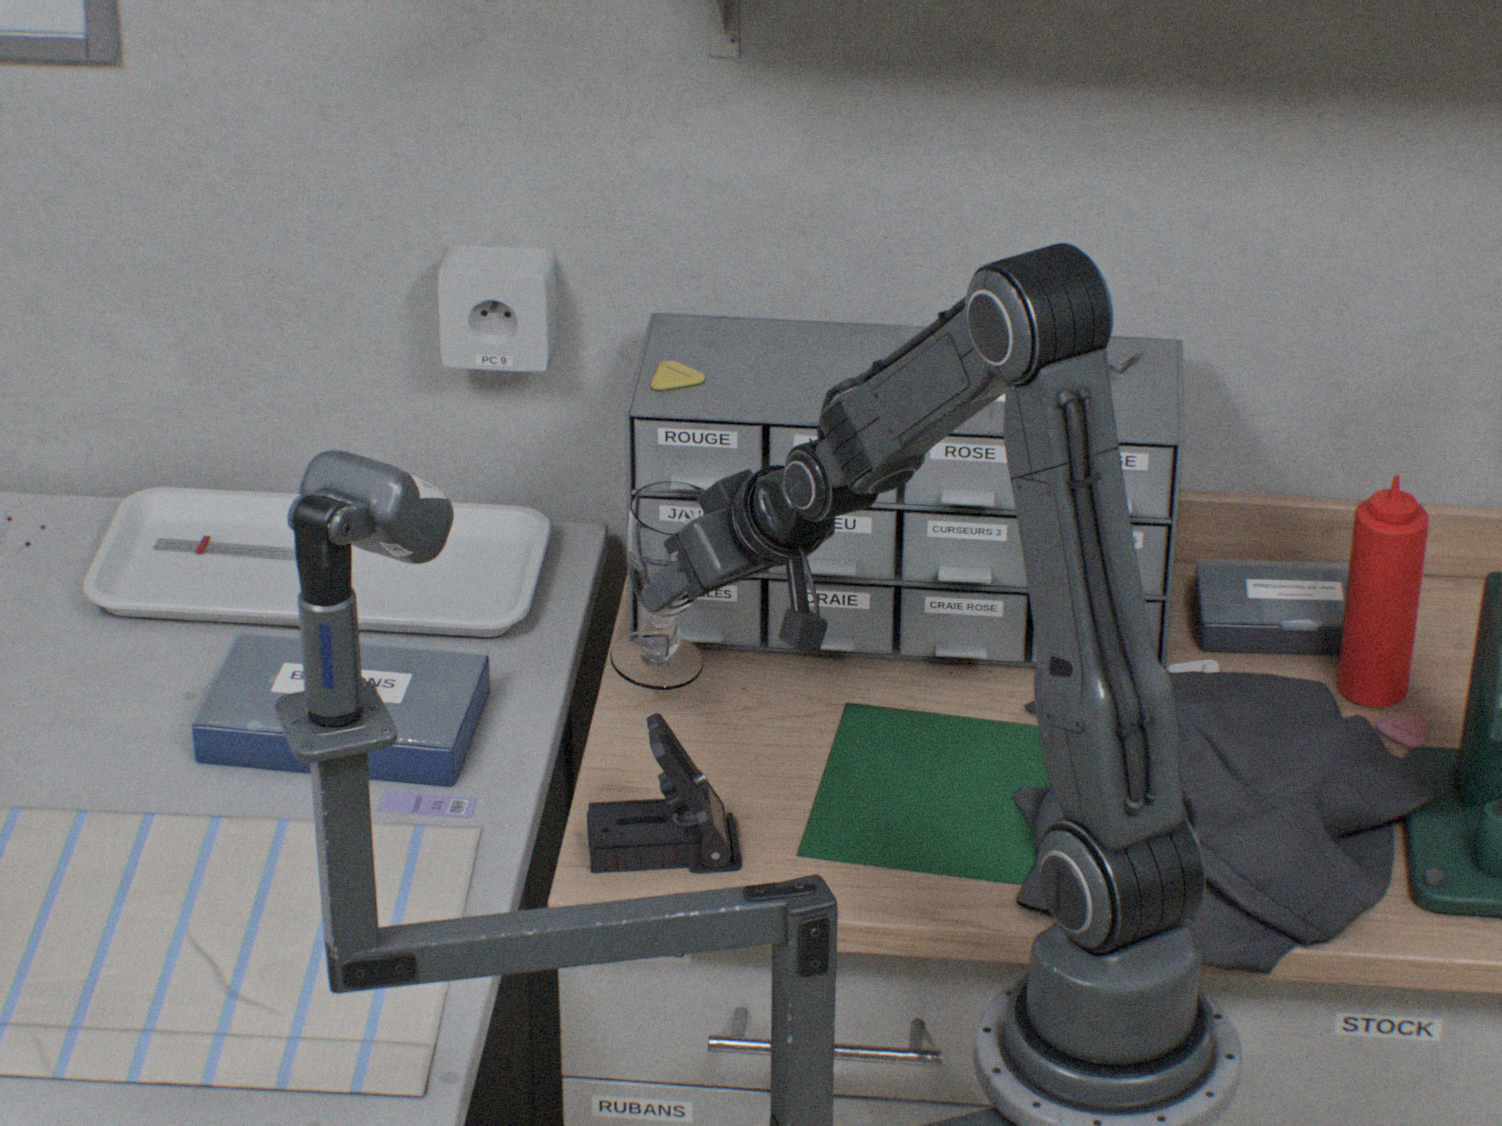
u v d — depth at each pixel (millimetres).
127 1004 2404
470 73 2745
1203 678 2706
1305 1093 2554
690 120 2747
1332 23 2646
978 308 2150
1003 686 2732
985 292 2142
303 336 2888
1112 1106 2284
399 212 2818
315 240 2839
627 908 2131
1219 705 2665
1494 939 2465
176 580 2857
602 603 2997
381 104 2768
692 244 2805
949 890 2514
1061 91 2700
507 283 2789
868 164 2751
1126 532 2183
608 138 2763
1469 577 2863
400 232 2827
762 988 2555
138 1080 2337
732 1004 2566
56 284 2887
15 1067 2347
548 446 2920
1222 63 2674
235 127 2792
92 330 2906
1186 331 2799
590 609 2850
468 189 2800
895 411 2310
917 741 2668
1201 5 2650
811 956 2147
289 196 2820
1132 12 2659
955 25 2681
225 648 2778
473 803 2602
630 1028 2589
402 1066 2347
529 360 2825
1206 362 2812
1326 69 2667
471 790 2617
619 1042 2597
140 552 2893
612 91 2741
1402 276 2753
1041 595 2208
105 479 2984
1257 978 2503
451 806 2599
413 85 2756
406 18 2726
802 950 2142
